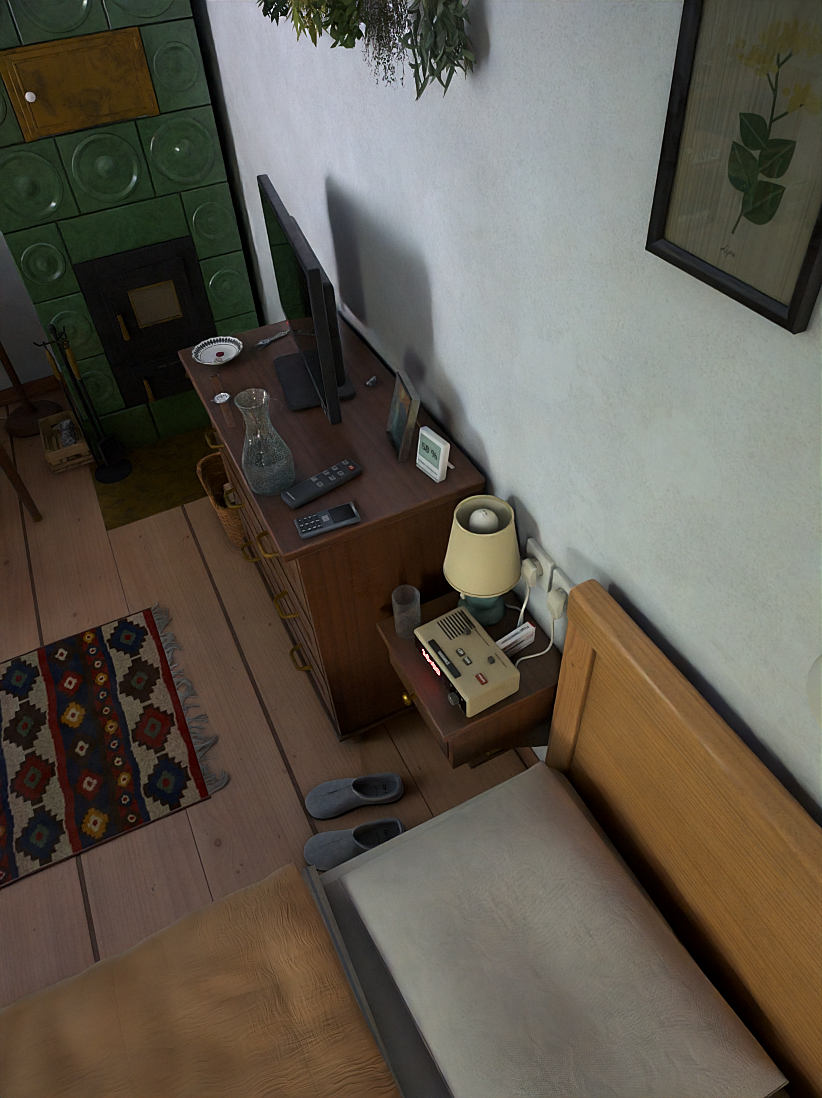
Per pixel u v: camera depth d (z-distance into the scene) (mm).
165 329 2656
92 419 2637
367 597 1547
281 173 2026
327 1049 1033
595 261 928
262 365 1805
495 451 1410
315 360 1477
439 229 1287
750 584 881
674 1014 1031
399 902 1173
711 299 774
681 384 866
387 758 1917
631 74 755
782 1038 1060
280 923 1156
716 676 1012
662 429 929
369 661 1701
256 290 2895
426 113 1177
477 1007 1055
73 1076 1017
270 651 2180
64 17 1953
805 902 866
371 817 1805
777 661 884
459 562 1378
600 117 822
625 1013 1042
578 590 1150
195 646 2205
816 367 684
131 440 2884
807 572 788
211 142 2336
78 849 1771
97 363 2635
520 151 985
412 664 1459
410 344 1610
